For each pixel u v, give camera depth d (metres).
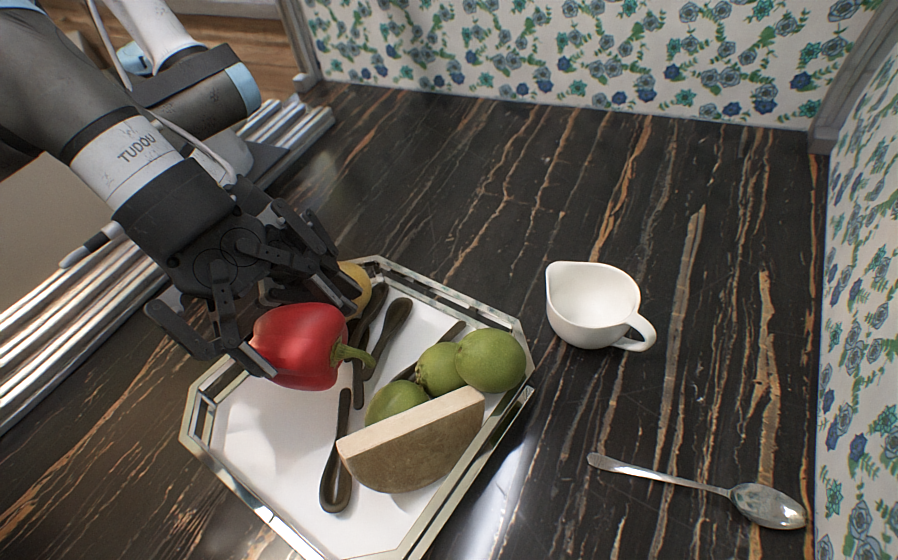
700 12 0.705
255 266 0.404
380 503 0.470
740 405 0.494
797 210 0.653
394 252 0.710
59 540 0.502
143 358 0.644
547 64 0.856
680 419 0.494
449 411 0.451
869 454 0.367
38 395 0.615
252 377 0.587
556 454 0.488
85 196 1.756
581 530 0.441
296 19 1.005
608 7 0.752
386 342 0.568
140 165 0.346
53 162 1.648
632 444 0.484
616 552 0.426
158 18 0.501
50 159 1.639
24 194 1.665
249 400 0.567
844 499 0.384
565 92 0.878
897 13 0.621
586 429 0.500
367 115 0.974
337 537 0.456
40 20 0.330
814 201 0.659
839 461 0.406
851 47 0.668
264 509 0.440
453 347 0.505
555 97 0.892
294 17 0.991
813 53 0.686
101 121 0.336
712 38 0.721
